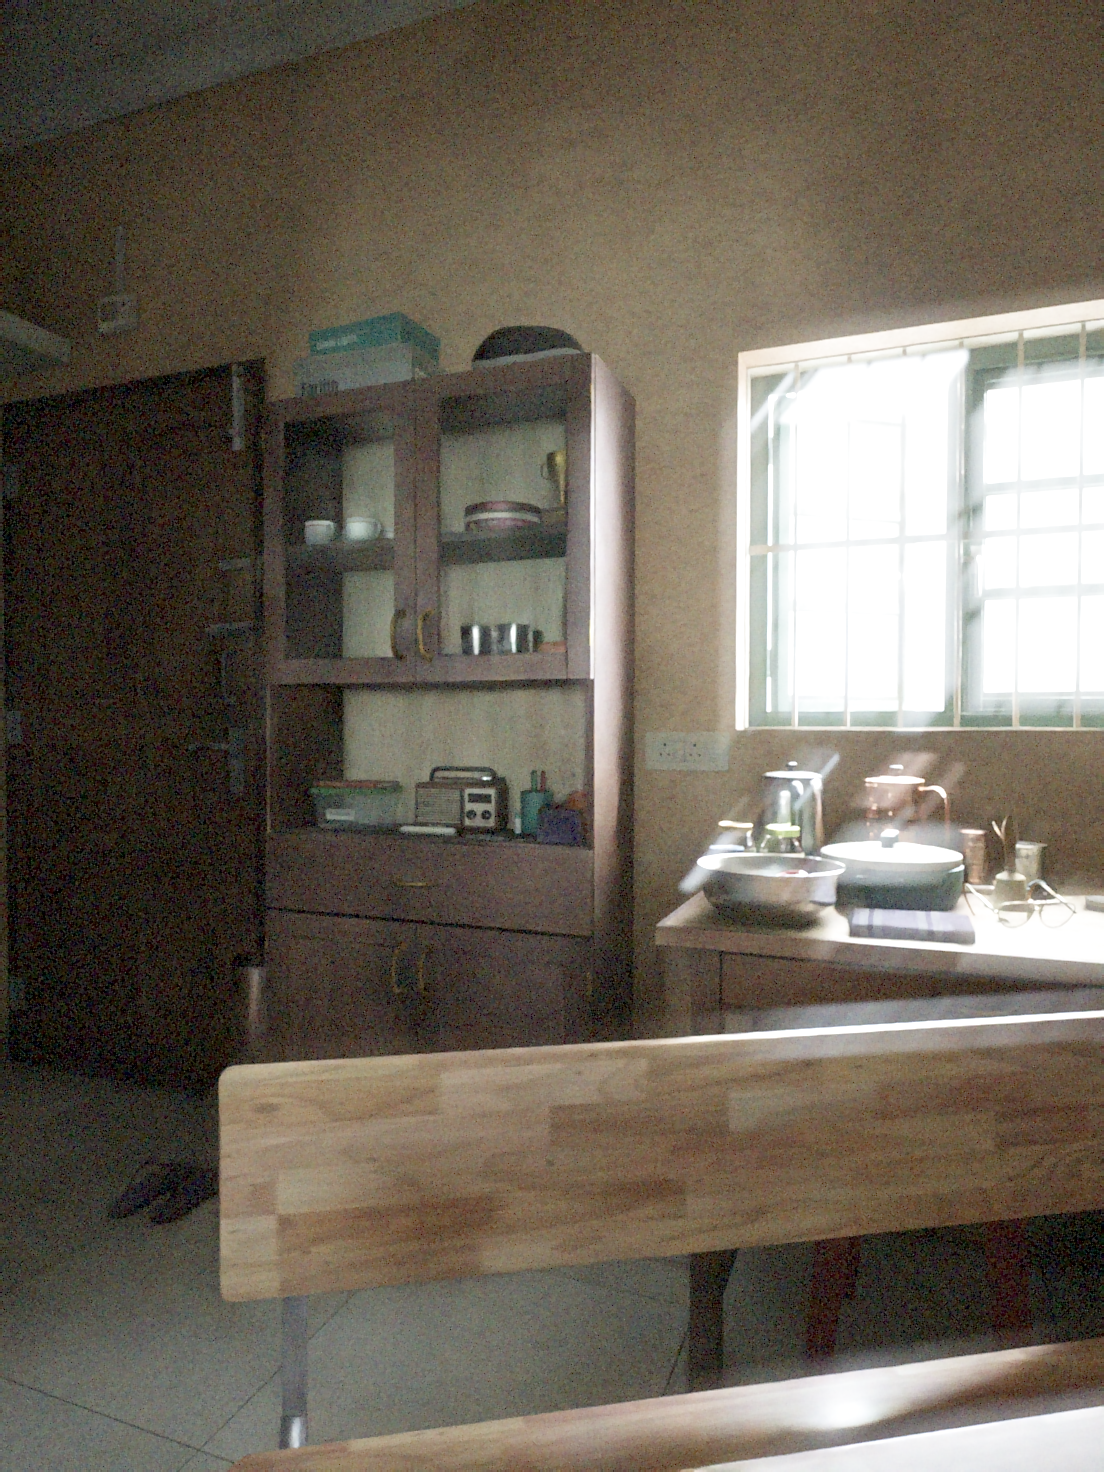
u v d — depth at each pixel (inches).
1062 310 71.98
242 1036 91.05
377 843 80.58
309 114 96.09
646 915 84.48
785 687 87.09
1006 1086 40.13
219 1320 65.15
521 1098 36.21
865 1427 33.95
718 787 81.80
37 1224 77.64
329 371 84.42
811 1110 38.48
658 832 83.90
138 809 106.72
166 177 103.21
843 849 64.02
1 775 114.72
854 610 89.55
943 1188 39.69
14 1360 61.01
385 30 92.35
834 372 83.51
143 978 107.25
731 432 80.74
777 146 78.81
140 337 105.07
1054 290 71.40
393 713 93.00
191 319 102.33
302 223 96.69
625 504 80.80
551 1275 70.57
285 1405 35.50
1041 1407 34.96
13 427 112.78
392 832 84.84
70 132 108.33
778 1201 38.30
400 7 91.20
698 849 82.58
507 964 76.52
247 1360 61.06
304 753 89.25
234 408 99.65
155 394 104.50
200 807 103.58
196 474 102.81
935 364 80.41
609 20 84.03
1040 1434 16.72
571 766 86.08
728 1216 37.91
